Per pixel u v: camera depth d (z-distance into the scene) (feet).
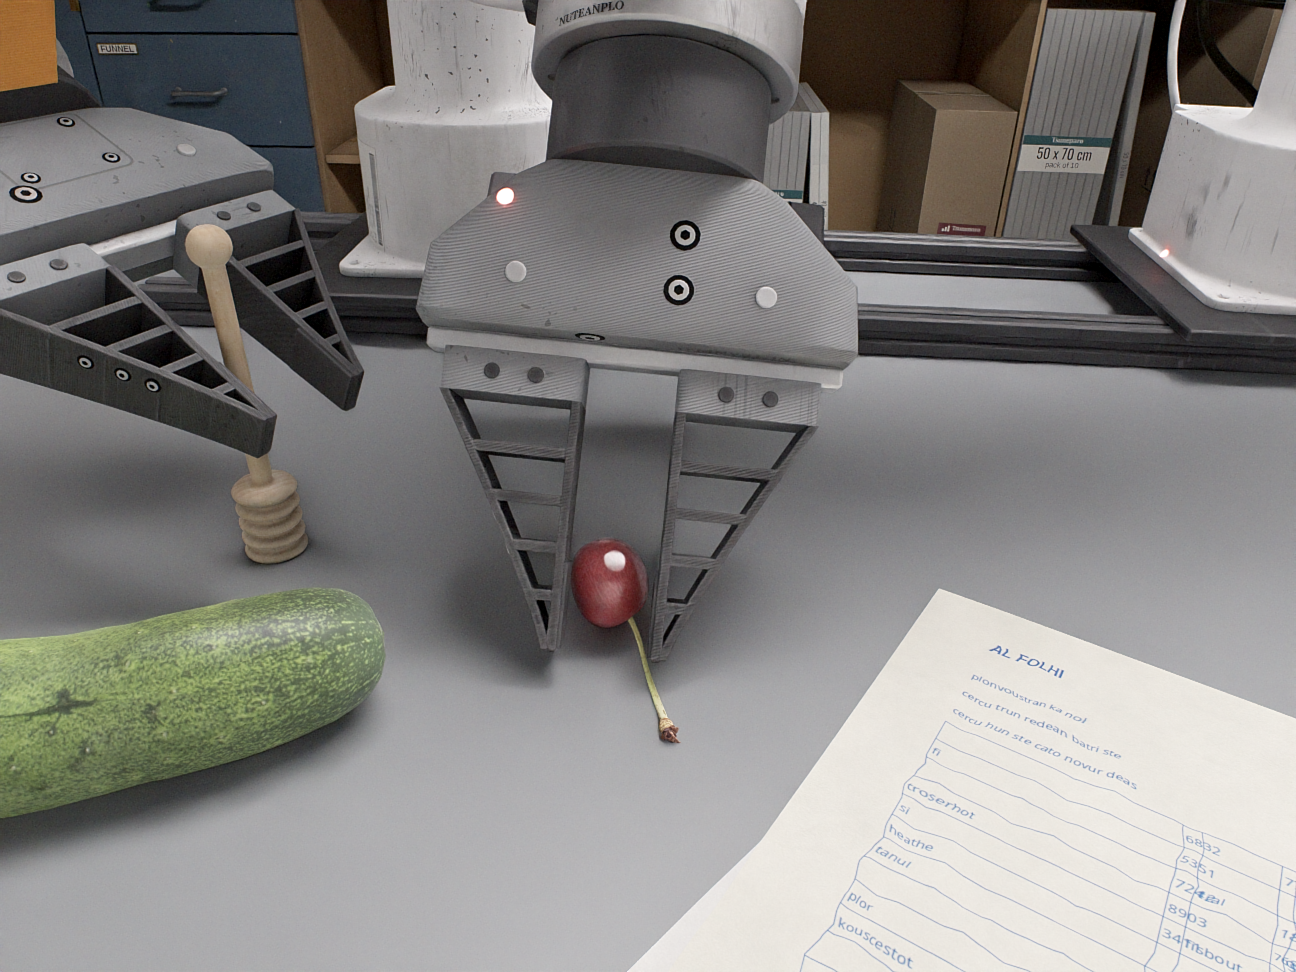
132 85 6.274
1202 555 1.067
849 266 1.901
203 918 0.661
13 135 0.923
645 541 1.075
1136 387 1.456
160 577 1.001
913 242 1.869
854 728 0.826
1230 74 4.376
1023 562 1.051
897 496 1.168
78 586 0.985
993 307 1.748
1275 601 0.995
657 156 0.817
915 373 1.485
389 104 1.566
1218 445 1.297
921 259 1.895
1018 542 1.085
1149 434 1.321
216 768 0.779
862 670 0.896
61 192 0.896
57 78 0.952
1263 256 1.507
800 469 1.221
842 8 7.354
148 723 0.697
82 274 0.868
